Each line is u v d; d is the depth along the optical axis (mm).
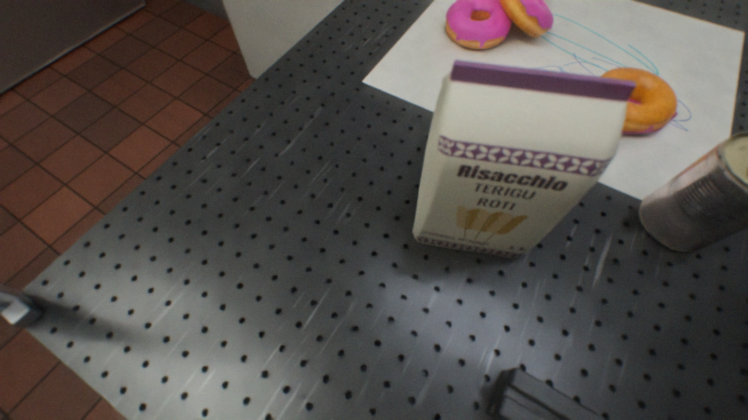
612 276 362
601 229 389
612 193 412
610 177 422
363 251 376
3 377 1092
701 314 343
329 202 406
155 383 314
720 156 304
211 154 440
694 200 328
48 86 1725
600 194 411
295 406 305
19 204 1397
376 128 461
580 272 364
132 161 1501
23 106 1659
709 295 353
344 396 309
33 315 335
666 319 341
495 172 248
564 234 386
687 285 358
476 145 234
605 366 321
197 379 315
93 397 1065
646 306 347
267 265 368
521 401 278
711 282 359
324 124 464
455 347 329
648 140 450
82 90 1711
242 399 308
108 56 1835
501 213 292
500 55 532
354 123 465
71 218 1366
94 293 354
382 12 586
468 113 229
